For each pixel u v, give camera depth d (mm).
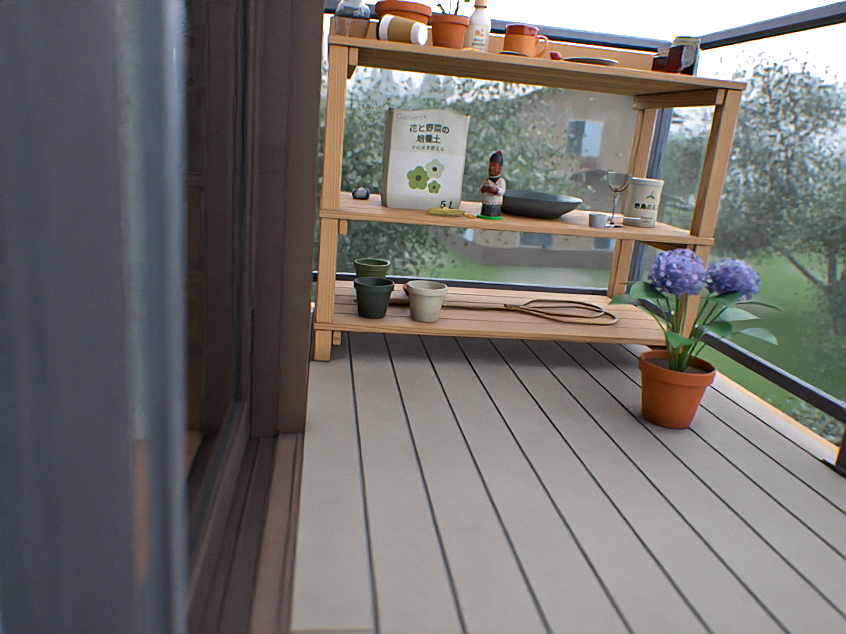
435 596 792
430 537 907
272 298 1086
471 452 1166
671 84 1516
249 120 960
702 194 1571
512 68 1492
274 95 1000
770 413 1479
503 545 904
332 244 1470
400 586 804
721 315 1415
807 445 1326
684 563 902
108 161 327
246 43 928
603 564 883
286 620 735
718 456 1239
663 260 1262
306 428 1197
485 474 1092
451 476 1075
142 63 310
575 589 828
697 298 1628
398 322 1573
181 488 416
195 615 668
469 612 771
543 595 811
